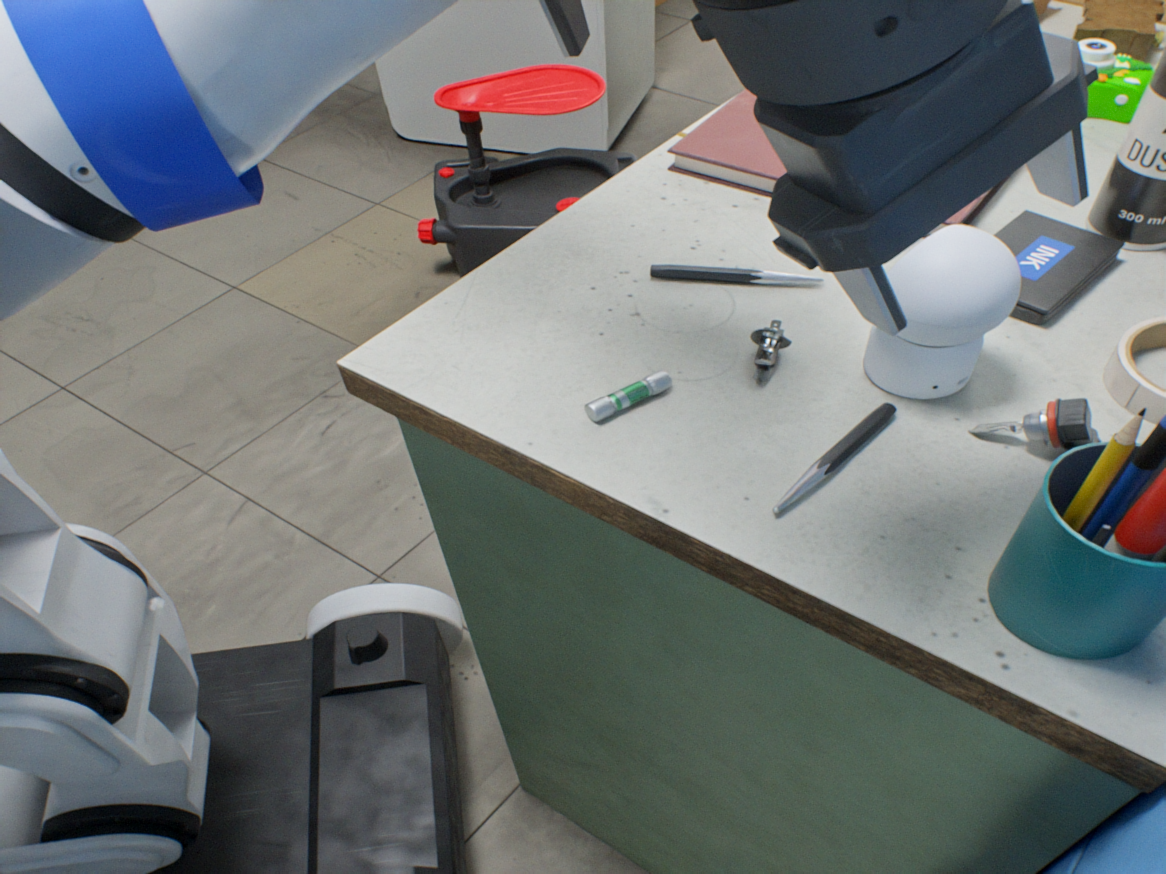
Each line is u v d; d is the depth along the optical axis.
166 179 0.250
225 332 1.981
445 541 0.786
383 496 1.665
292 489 1.685
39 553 0.721
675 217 0.724
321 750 1.158
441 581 1.540
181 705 1.007
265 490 1.687
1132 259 0.666
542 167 2.081
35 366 1.937
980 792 0.564
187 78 0.237
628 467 0.559
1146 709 0.445
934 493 0.536
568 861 1.239
